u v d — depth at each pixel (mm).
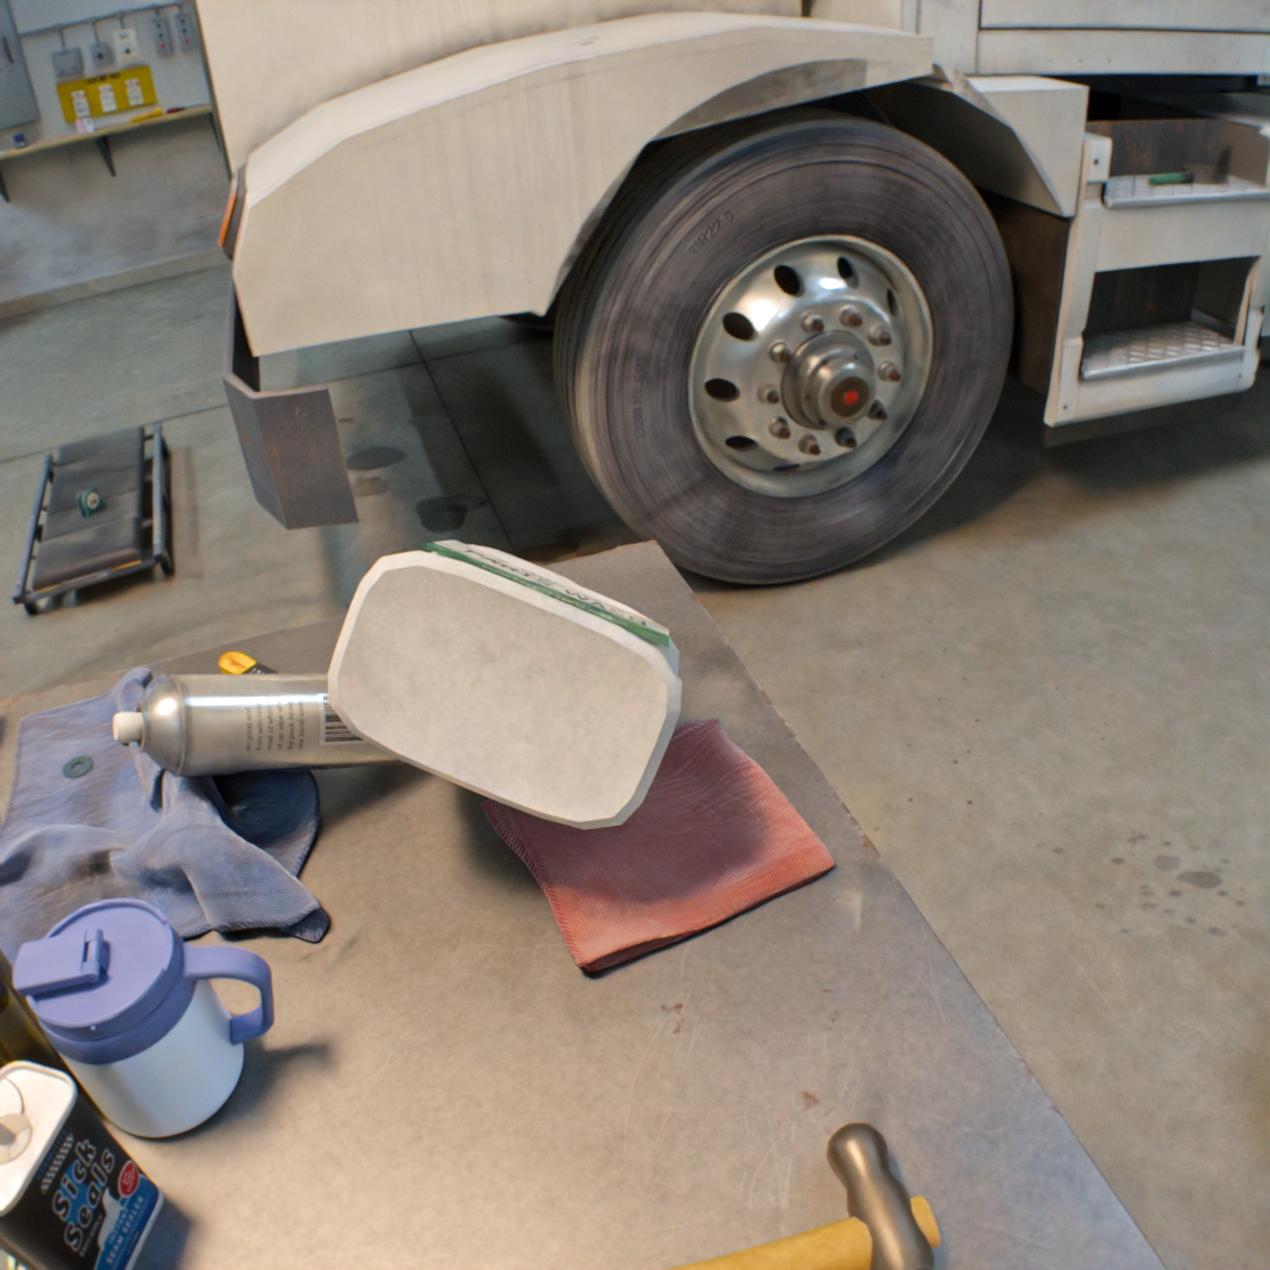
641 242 1872
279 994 584
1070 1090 1374
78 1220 412
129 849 633
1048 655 2181
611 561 946
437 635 550
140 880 639
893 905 610
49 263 5243
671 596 893
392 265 1681
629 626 595
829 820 670
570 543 2689
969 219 2042
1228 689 2044
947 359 2231
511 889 642
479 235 1700
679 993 571
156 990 464
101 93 4828
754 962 585
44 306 5344
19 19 4509
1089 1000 1491
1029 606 2332
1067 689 2086
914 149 1926
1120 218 2069
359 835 687
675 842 657
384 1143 504
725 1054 537
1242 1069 1360
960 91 1811
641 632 591
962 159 2257
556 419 3340
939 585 2424
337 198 1588
